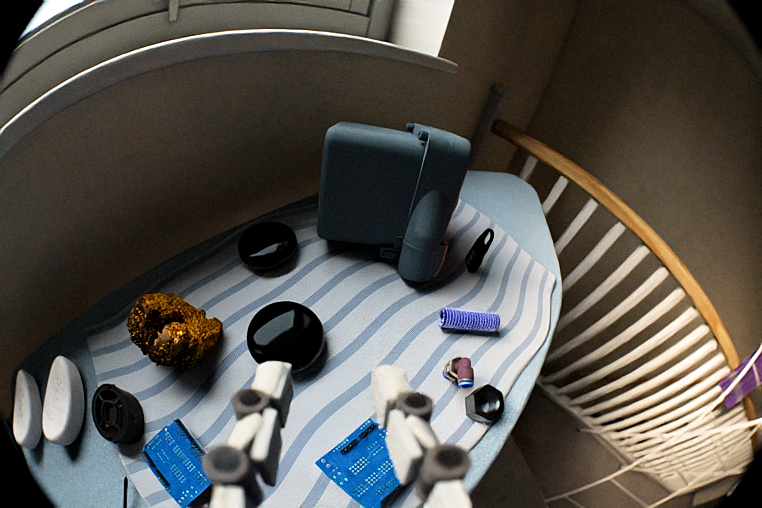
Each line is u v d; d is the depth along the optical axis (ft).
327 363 0.600
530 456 2.476
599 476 1.954
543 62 2.666
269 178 1.068
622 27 1.695
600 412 5.205
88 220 0.422
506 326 0.804
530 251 1.174
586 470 2.123
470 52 1.447
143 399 0.344
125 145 0.444
